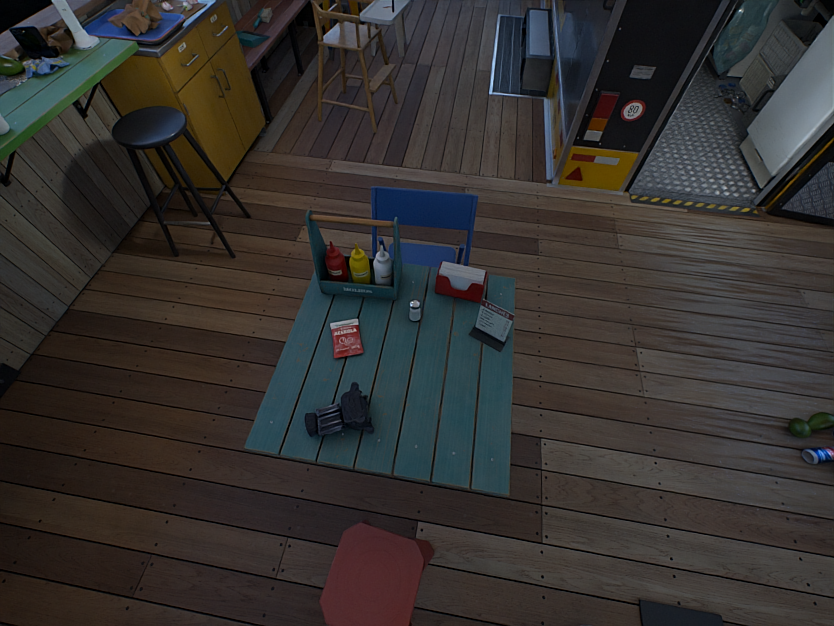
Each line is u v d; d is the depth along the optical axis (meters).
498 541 1.554
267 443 1.035
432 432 1.056
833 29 2.276
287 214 2.578
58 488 1.644
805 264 2.385
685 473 1.704
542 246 2.444
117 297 2.191
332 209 2.609
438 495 1.645
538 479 1.684
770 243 2.480
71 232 2.097
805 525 1.598
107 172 2.258
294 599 1.444
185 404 1.852
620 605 1.445
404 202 1.550
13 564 1.494
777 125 2.595
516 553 1.533
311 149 2.975
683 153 3.000
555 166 2.762
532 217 2.587
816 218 2.544
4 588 1.453
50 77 1.668
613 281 2.294
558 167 2.666
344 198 2.671
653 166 2.907
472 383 1.136
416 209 1.562
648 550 1.543
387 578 1.112
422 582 1.477
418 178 2.798
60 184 2.006
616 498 1.646
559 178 2.734
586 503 1.634
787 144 2.491
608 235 2.503
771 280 2.312
